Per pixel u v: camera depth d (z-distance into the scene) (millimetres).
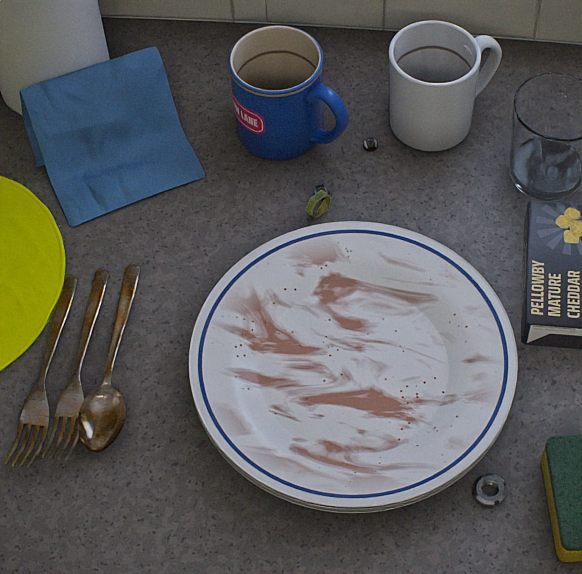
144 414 1049
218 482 1014
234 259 1130
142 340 1088
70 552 984
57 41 1143
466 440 991
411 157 1186
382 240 1096
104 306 1108
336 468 987
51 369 1075
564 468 974
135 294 1114
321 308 1080
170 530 992
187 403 1054
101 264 1132
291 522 993
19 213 1163
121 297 1108
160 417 1047
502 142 1193
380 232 1099
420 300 1077
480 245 1130
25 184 1185
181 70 1256
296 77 1200
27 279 1122
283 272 1086
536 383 1052
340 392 1036
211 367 1035
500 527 984
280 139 1160
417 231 1140
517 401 1044
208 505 1003
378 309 1078
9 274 1125
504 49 1259
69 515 1001
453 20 1257
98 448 1023
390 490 969
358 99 1228
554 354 1067
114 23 1297
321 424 1021
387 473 980
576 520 950
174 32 1286
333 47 1266
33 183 1185
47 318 1100
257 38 1157
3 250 1139
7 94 1216
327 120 1214
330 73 1247
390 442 1010
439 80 1210
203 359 1037
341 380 1042
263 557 978
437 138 1169
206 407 1012
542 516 988
